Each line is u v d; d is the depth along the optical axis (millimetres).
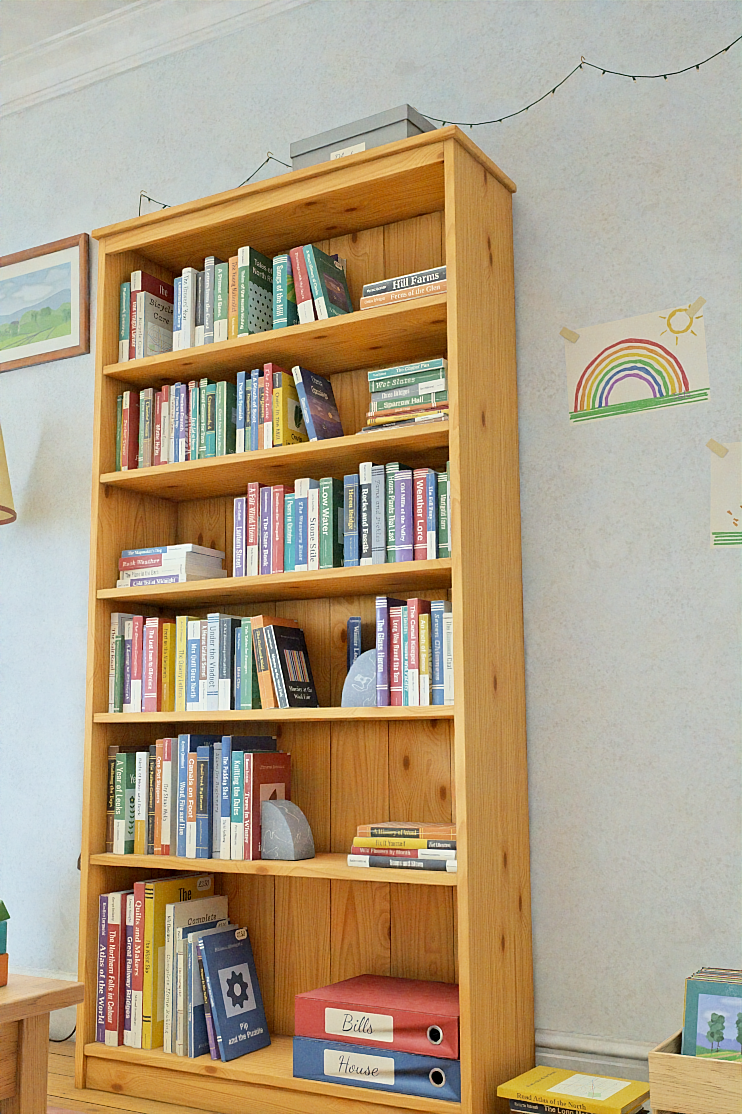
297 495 2538
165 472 2675
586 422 2519
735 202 2419
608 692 2422
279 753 2608
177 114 3233
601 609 2452
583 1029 2360
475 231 2457
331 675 2720
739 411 2361
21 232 3488
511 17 2741
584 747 2432
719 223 2430
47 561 3264
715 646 2325
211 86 3183
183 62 3246
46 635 3230
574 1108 2063
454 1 2826
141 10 3217
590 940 2375
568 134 2629
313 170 2550
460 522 2281
